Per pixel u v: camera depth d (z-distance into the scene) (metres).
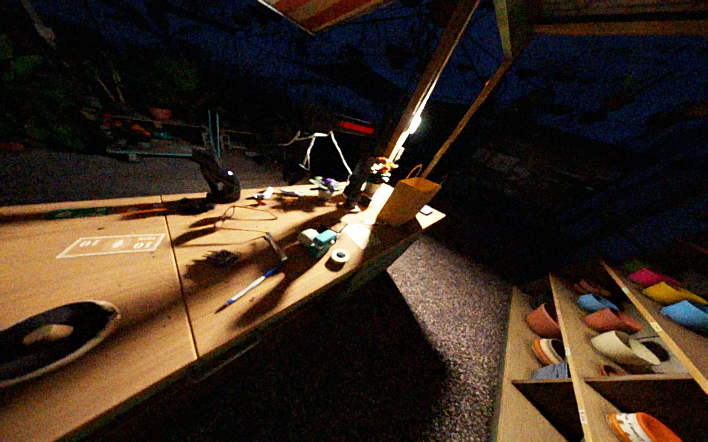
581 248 2.309
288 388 0.780
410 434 0.754
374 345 1.023
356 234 0.659
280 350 0.891
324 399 0.782
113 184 1.655
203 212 0.549
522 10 1.001
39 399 0.203
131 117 2.246
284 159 0.500
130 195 1.583
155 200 0.541
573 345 0.892
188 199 0.586
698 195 1.682
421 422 0.796
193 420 0.646
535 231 3.693
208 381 0.688
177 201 0.563
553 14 1.167
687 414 0.579
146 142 2.044
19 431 0.184
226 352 0.543
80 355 0.226
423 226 0.872
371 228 0.727
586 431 0.599
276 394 0.755
